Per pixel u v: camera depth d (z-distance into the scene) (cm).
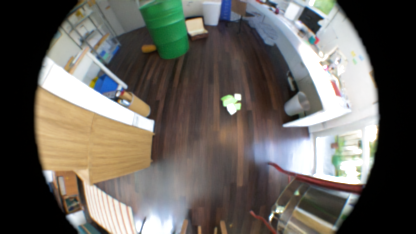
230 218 74.5
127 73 133.7
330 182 21.2
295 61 120.0
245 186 86.7
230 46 147.7
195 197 83.8
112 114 48.6
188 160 96.1
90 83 83.9
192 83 122.7
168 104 114.3
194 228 69.9
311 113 99.4
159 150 98.6
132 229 58.9
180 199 82.6
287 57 138.6
